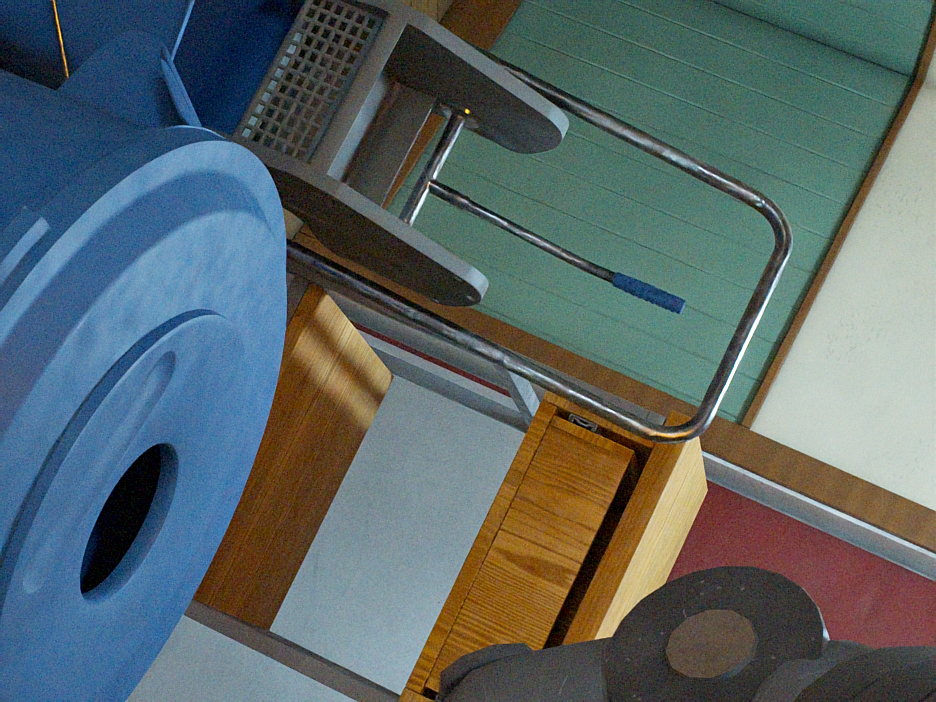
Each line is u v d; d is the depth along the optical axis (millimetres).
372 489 3549
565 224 3790
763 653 165
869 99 3943
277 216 1587
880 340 3657
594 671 171
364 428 2974
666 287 3716
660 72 3979
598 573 2391
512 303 3698
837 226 3786
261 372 1623
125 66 1569
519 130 2336
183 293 1402
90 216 1276
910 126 3911
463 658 183
